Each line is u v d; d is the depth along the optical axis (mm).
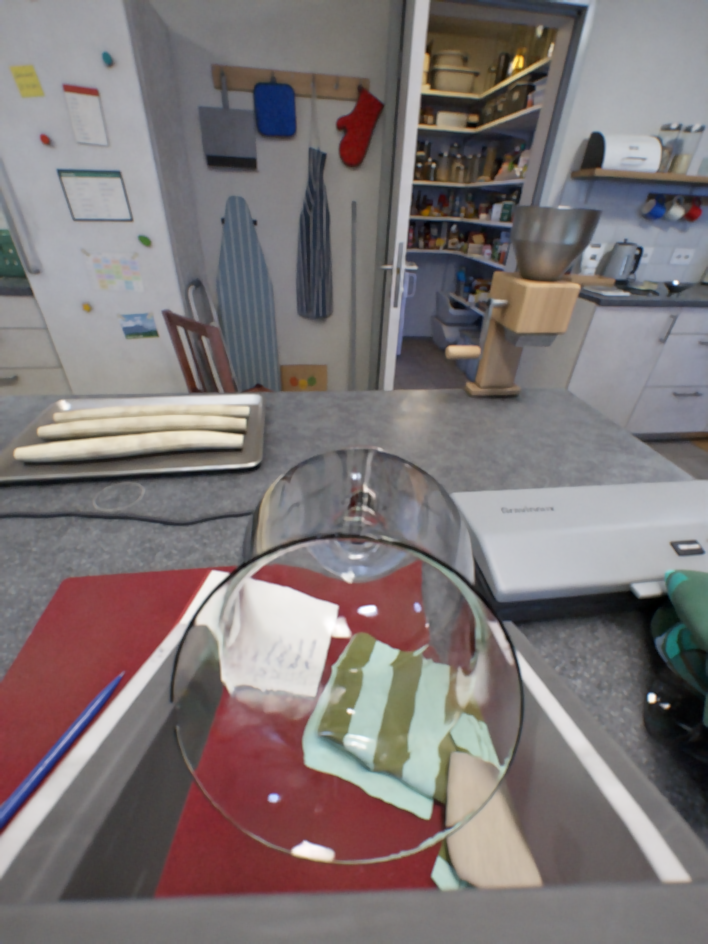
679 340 2230
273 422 752
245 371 2477
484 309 3207
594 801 52
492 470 645
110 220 1559
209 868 247
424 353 4124
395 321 1661
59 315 1723
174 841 256
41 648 360
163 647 82
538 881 234
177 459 631
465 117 3186
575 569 383
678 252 2545
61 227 1553
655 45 1978
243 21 1749
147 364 1887
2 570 436
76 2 1244
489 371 869
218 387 2054
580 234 628
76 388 1906
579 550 398
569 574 379
